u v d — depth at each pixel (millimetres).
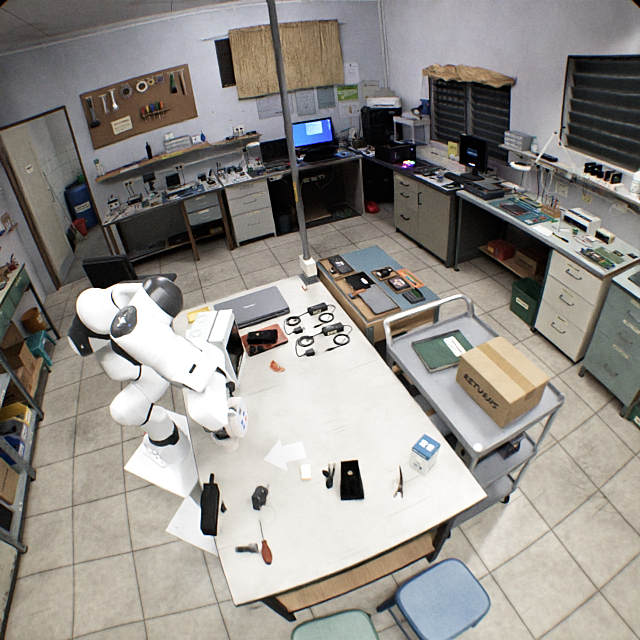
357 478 1113
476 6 2418
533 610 1239
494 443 1108
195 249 3989
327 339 1675
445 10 2736
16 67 2610
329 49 3656
